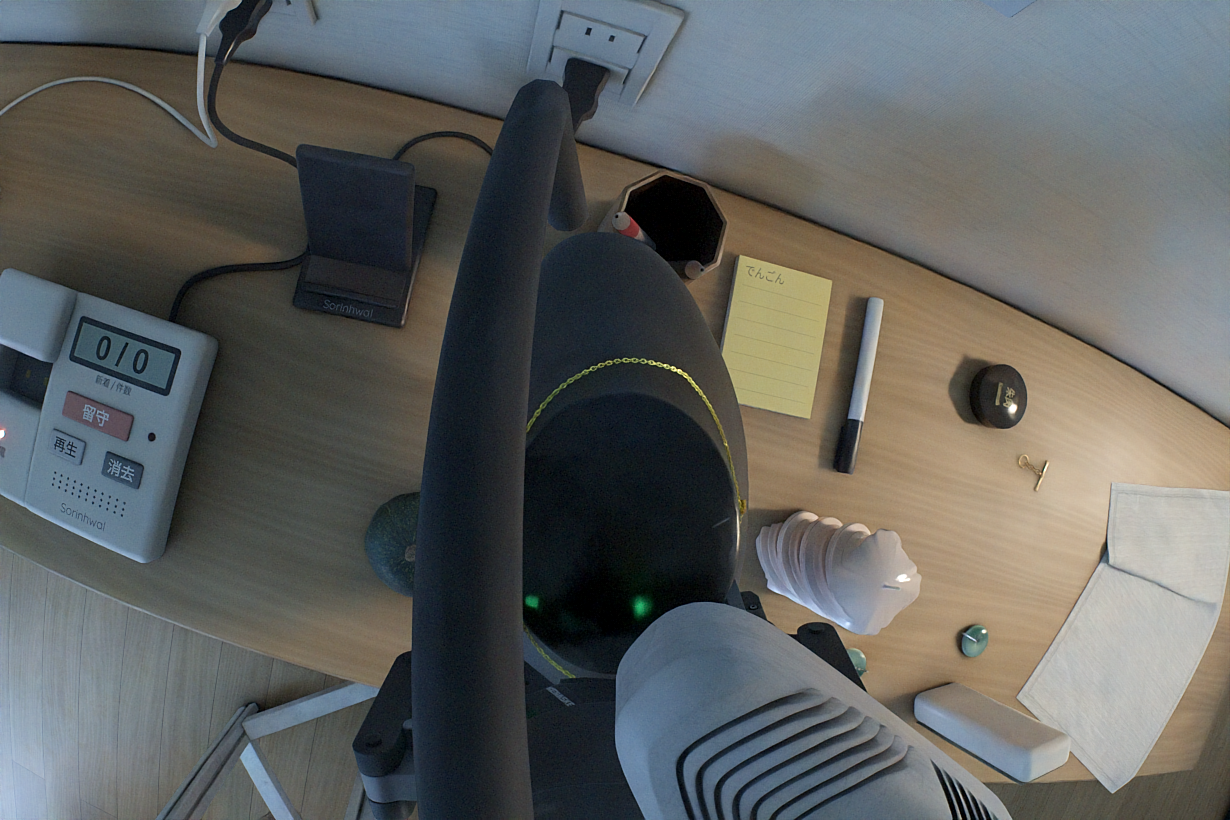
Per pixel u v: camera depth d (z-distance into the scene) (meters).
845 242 0.629
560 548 0.258
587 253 0.349
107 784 1.336
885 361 0.633
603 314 0.325
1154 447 0.690
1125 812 1.775
